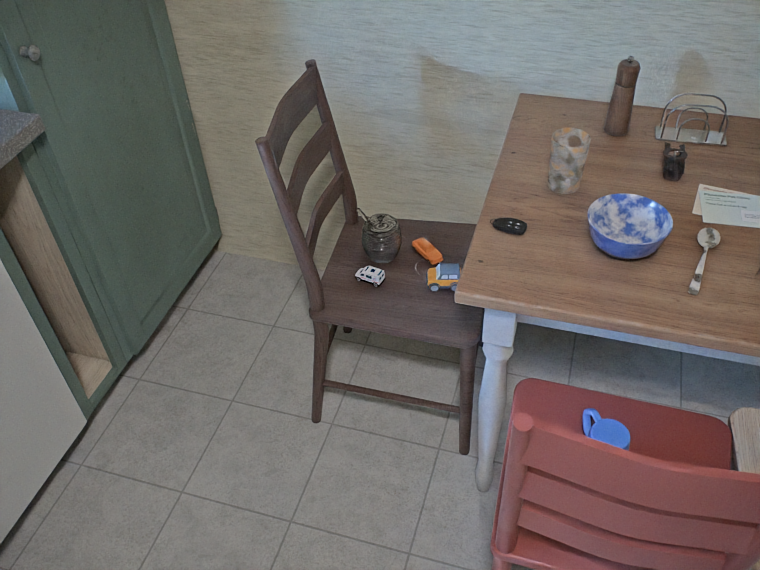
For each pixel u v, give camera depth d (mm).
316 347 1800
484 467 1762
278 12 1879
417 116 1966
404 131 2011
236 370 2176
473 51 1793
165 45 1960
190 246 2285
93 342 2025
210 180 2359
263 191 2322
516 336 2224
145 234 2027
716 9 1565
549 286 1304
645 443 1406
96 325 1928
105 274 1880
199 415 2062
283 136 1544
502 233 1417
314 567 1723
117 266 1924
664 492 896
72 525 1831
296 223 1545
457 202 2122
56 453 1826
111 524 1828
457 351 2191
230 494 1874
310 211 2320
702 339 1208
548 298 1282
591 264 1341
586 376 2100
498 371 1506
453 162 2032
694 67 1661
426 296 1727
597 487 940
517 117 1723
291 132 1603
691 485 874
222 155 2270
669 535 1001
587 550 1134
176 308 2380
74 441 2016
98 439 2018
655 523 987
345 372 2152
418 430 1991
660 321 1230
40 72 1539
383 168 2118
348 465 1921
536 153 1610
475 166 2019
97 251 1831
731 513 899
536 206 1473
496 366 1497
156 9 1894
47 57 1557
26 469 1727
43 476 1792
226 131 2200
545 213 1456
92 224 1793
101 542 1794
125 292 1980
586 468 925
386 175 2132
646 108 1726
